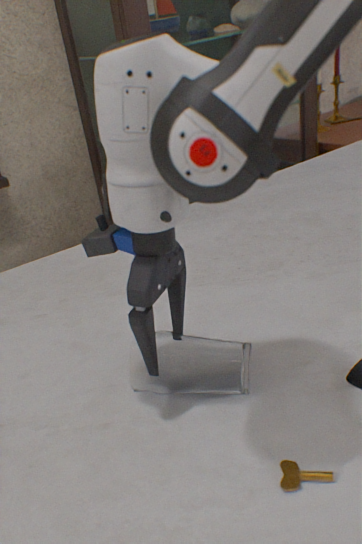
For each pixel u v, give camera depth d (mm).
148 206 536
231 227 1185
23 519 551
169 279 616
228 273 982
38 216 1716
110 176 543
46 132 1645
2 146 1585
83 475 591
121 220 556
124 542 508
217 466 573
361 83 2371
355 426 596
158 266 581
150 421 651
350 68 2302
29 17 1517
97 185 1767
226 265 1014
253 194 1364
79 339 851
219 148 407
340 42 383
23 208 1680
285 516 507
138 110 493
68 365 789
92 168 1748
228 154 410
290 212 1210
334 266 943
